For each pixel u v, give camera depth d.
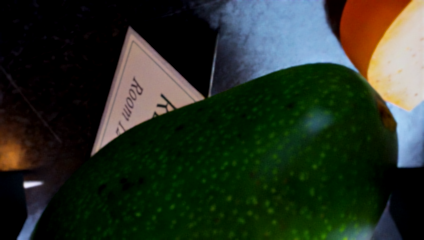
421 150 0.398
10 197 0.105
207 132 0.094
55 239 0.097
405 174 0.105
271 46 0.264
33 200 0.291
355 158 0.092
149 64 0.224
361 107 0.094
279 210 0.088
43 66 0.227
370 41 0.249
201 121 0.097
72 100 0.247
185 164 0.092
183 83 0.214
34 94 0.237
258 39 0.257
